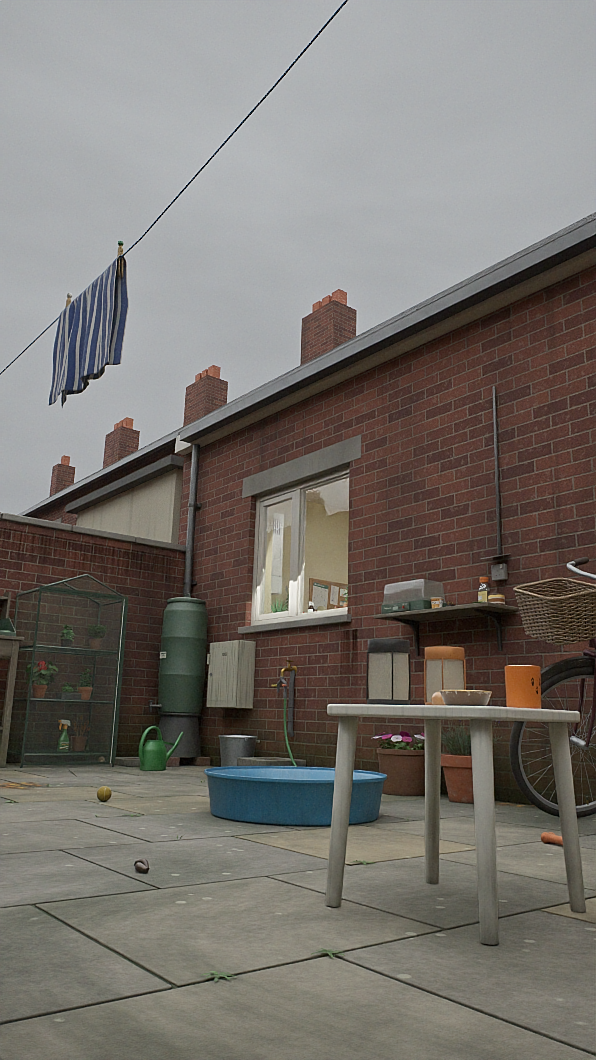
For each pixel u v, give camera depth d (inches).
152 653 258.09
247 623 241.16
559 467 160.86
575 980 48.12
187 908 63.39
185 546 271.74
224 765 215.03
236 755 214.02
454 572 178.16
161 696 242.29
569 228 402.56
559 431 162.38
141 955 50.66
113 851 88.24
